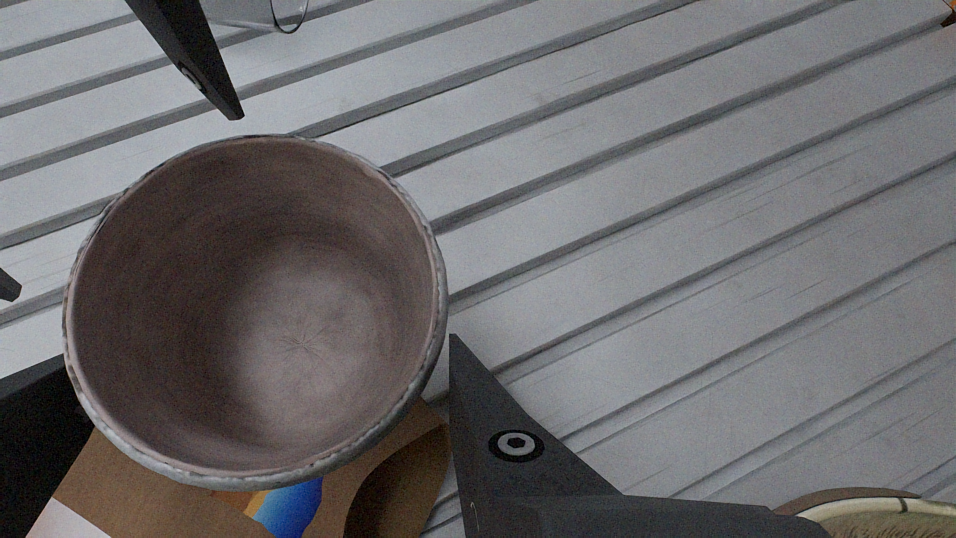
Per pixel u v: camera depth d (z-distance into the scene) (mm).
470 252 304
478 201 316
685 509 52
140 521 239
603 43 364
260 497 252
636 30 369
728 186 339
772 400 278
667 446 268
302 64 350
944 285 304
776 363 285
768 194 323
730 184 339
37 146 322
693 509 52
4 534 97
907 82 358
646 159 330
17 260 295
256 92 350
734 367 296
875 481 264
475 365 109
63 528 247
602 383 278
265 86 349
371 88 344
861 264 308
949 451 271
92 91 337
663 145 334
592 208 316
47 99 341
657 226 313
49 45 359
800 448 270
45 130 326
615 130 337
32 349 277
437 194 317
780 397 278
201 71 116
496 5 376
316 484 244
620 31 368
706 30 370
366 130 332
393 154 326
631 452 266
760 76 357
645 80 368
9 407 97
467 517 99
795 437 283
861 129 358
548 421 271
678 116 343
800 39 370
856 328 293
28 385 100
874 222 318
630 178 325
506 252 304
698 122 356
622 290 298
